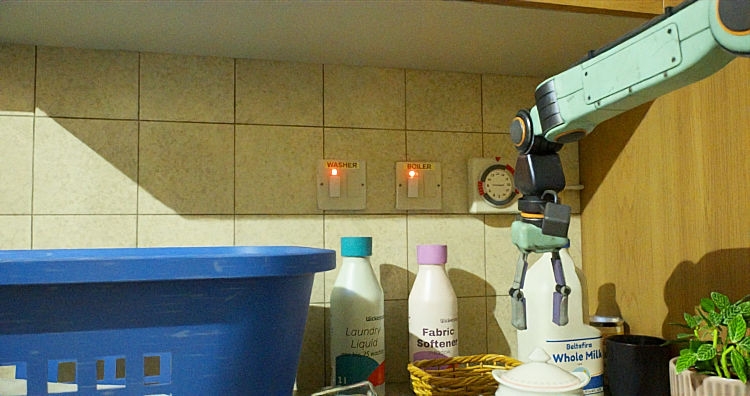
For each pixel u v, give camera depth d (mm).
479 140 1063
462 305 1036
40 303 421
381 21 801
